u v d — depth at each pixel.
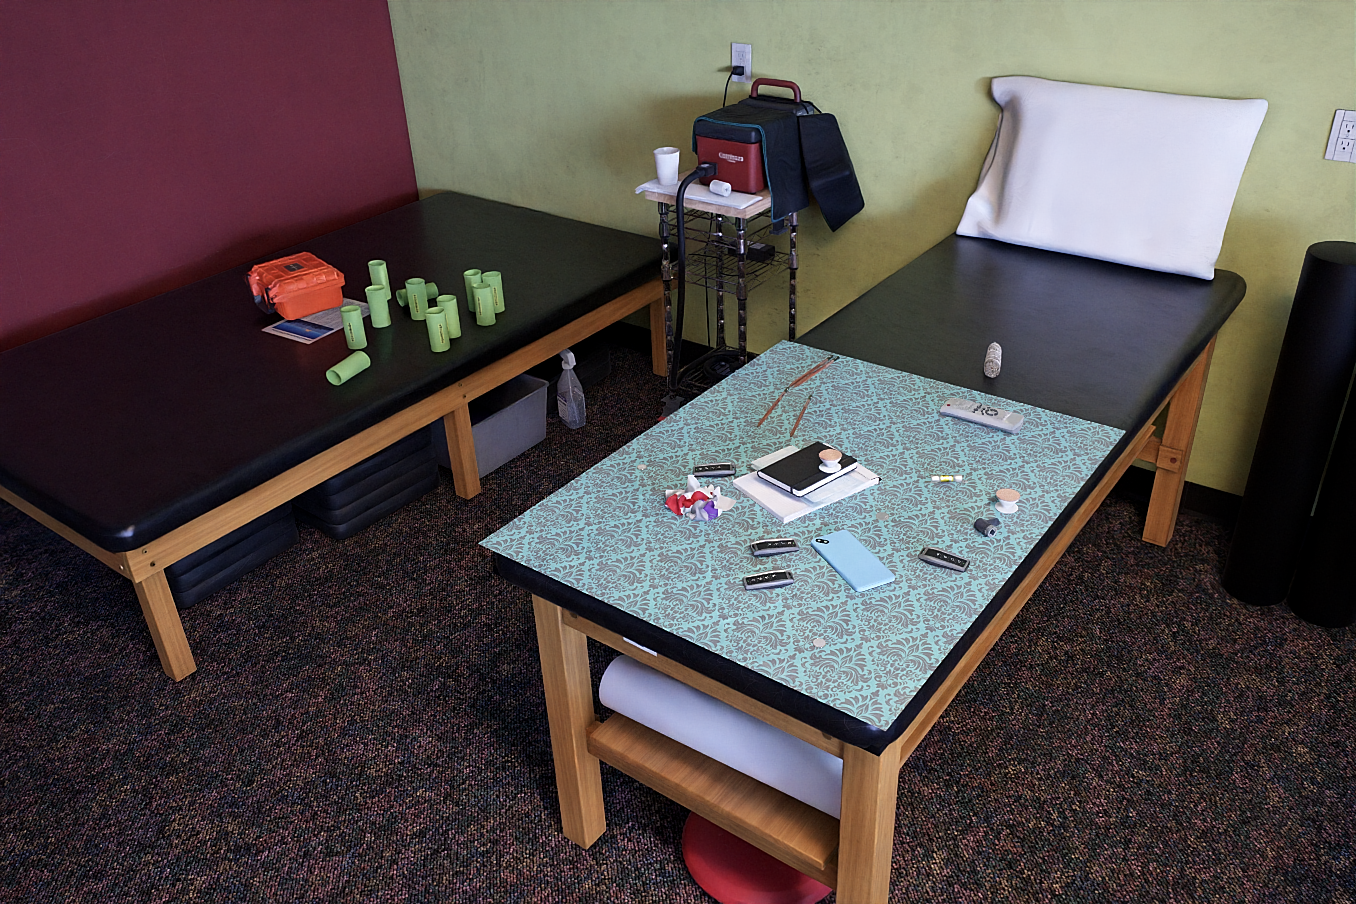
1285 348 2.548
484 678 2.714
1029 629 2.789
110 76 3.548
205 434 2.809
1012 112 2.963
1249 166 2.715
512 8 3.923
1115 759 2.412
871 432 2.143
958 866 2.191
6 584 3.127
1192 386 2.813
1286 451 2.613
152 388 3.045
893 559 1.791
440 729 2.571
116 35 3.528
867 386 2.306
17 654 2.863
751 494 1.951
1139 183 2.721
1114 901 2.110
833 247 3.540
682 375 3.586
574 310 3.463
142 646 2.871
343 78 4.229
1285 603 2.835
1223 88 2.676
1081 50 2.835
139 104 3.645
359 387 3.000
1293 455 2.608
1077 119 2.797
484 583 3.042
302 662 2.792
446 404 3.176
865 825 1.688
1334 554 2.653
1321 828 2.235
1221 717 2.506
